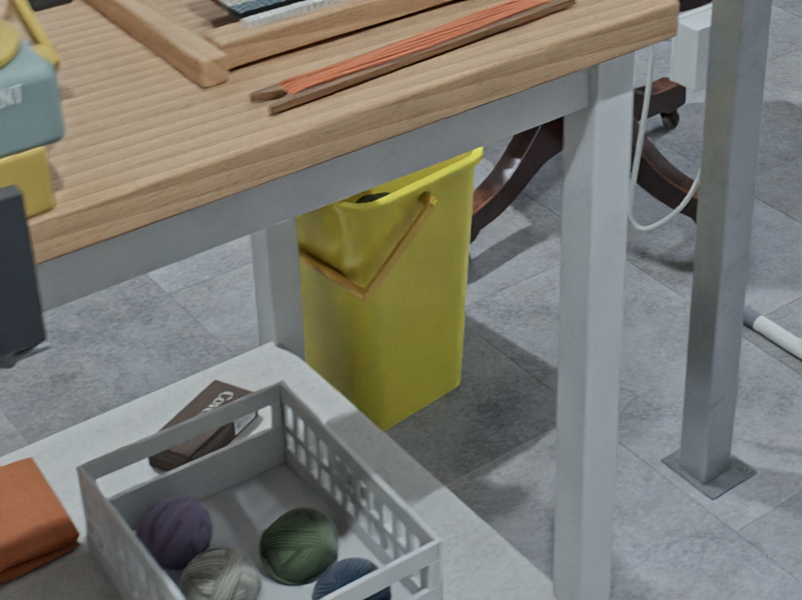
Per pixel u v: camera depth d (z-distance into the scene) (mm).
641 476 2123
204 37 1209
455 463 2131
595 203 1425
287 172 1145
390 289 2072
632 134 2594
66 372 2267
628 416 2232
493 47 1268
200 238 1157
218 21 1290
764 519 2060
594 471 1581
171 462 1821
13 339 1031
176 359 2304
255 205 1179
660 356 2356
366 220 1991
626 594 1936
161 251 1138
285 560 1654
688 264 2574
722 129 1865
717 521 2054
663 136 2944
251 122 1145
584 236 1448
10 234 1000
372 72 1205
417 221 2026
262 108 1164
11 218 996
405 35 1281
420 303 2132
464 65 1238
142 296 2436
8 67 987
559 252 2589
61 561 1704
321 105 1172
